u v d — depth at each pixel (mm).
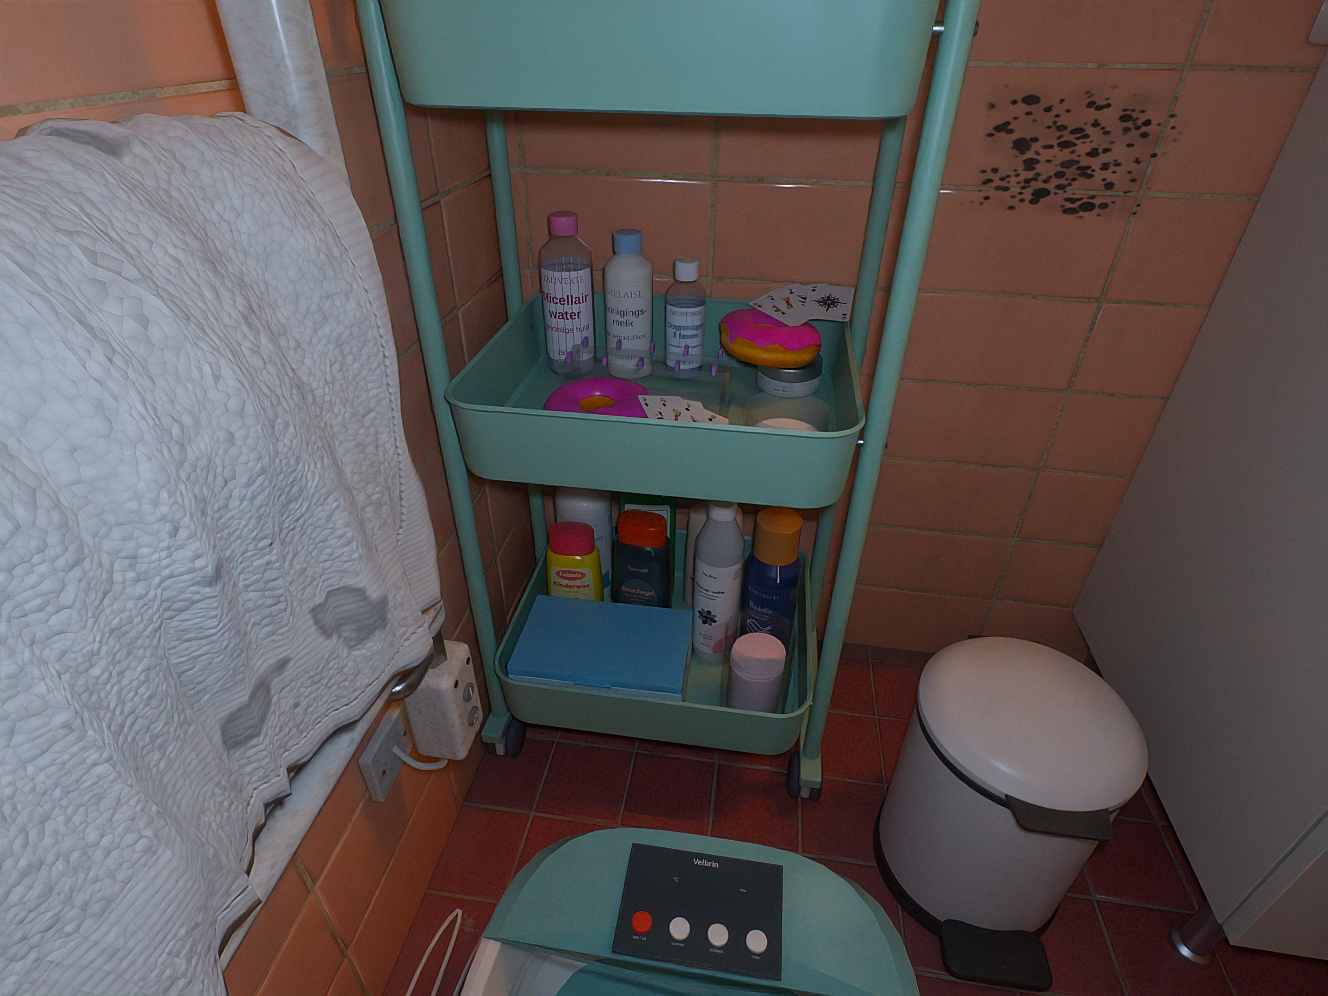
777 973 510
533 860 607
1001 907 658
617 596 853
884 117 419
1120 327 743
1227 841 623
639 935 530
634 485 585
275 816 357
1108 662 848
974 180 688
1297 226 608
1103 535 884
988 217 704
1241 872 603
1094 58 622
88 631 191
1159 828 817
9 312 172
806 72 406
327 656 314
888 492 896
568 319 739
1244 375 657
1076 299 736
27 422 176
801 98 414
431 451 664
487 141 676
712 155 712
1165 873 772
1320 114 594
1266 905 573
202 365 216
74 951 189
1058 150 664
